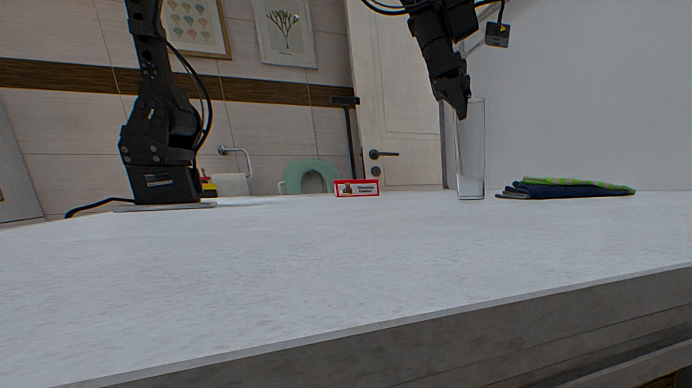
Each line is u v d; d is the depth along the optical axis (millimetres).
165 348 88
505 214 412
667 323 182
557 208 478
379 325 100
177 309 116
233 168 1975
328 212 514
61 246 260
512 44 1400
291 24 1920
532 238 238
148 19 633
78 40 1600
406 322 103
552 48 1234
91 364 81
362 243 235
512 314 120
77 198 1725
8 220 1431
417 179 2219
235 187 1928
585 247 202
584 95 1155
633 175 1057
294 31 1929
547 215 388
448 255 190
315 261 183
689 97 890
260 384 89
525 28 1326
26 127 1595
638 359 179
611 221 320
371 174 2070
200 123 731
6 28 1501
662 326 180
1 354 87
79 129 1670
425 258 184
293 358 91
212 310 114
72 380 74
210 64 1823
